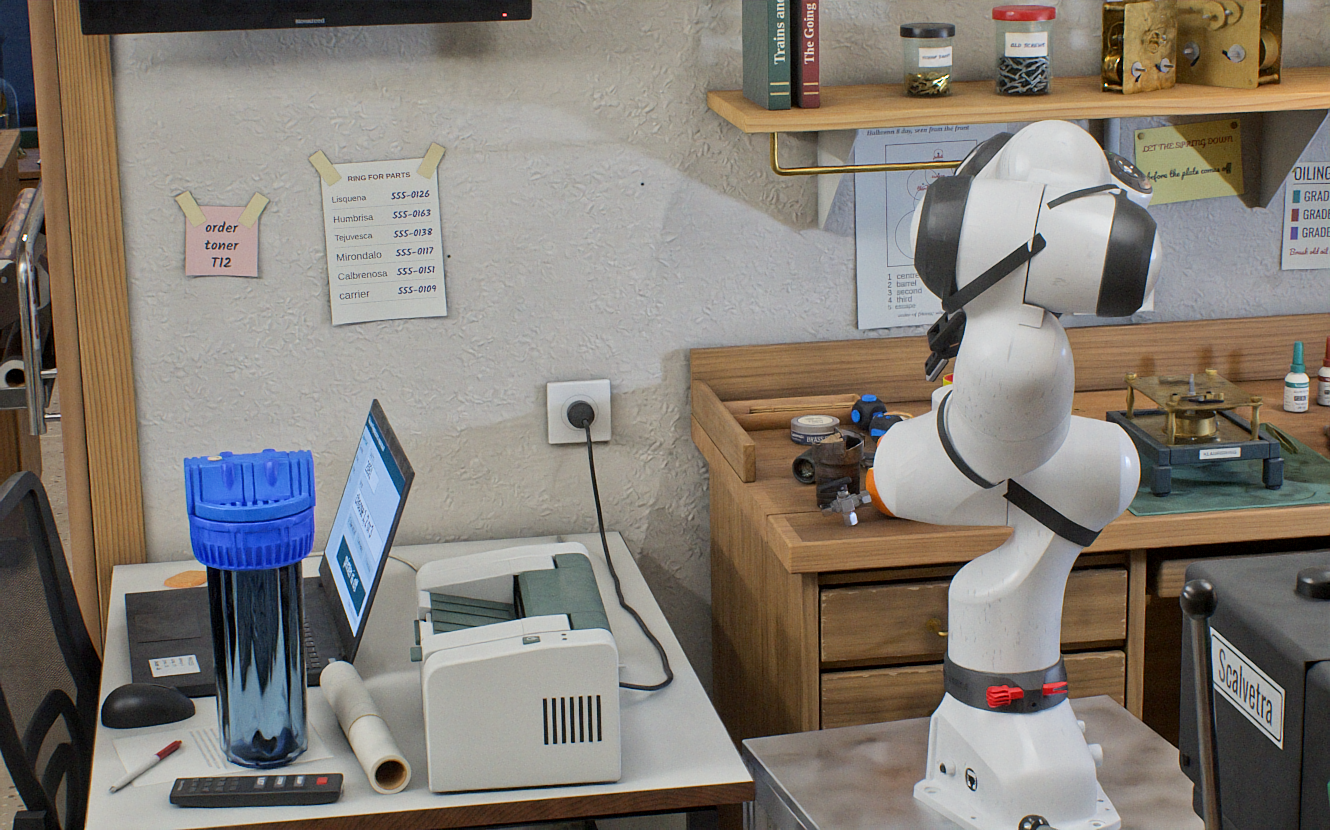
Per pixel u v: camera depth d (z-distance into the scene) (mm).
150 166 3355
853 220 3538
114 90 3324
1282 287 3672
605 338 3515
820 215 3512
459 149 3420
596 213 3473
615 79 3435
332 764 2767
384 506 3046
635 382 3537
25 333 3440
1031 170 2363
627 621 3203
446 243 3446
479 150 3425
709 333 3539
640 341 3525
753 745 2790
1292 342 3666
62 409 3413
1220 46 3397
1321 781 884
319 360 3453
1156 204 3610
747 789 2704
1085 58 3542
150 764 2761
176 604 3240
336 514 3322
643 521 3586
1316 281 3679
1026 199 2298
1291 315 3663
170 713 2890
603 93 3436
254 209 3388
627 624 3192
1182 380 3241
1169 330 3629
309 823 2628
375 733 2734
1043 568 2560
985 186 2315
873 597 3024
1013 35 3320
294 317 3434
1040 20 3313
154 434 3438
